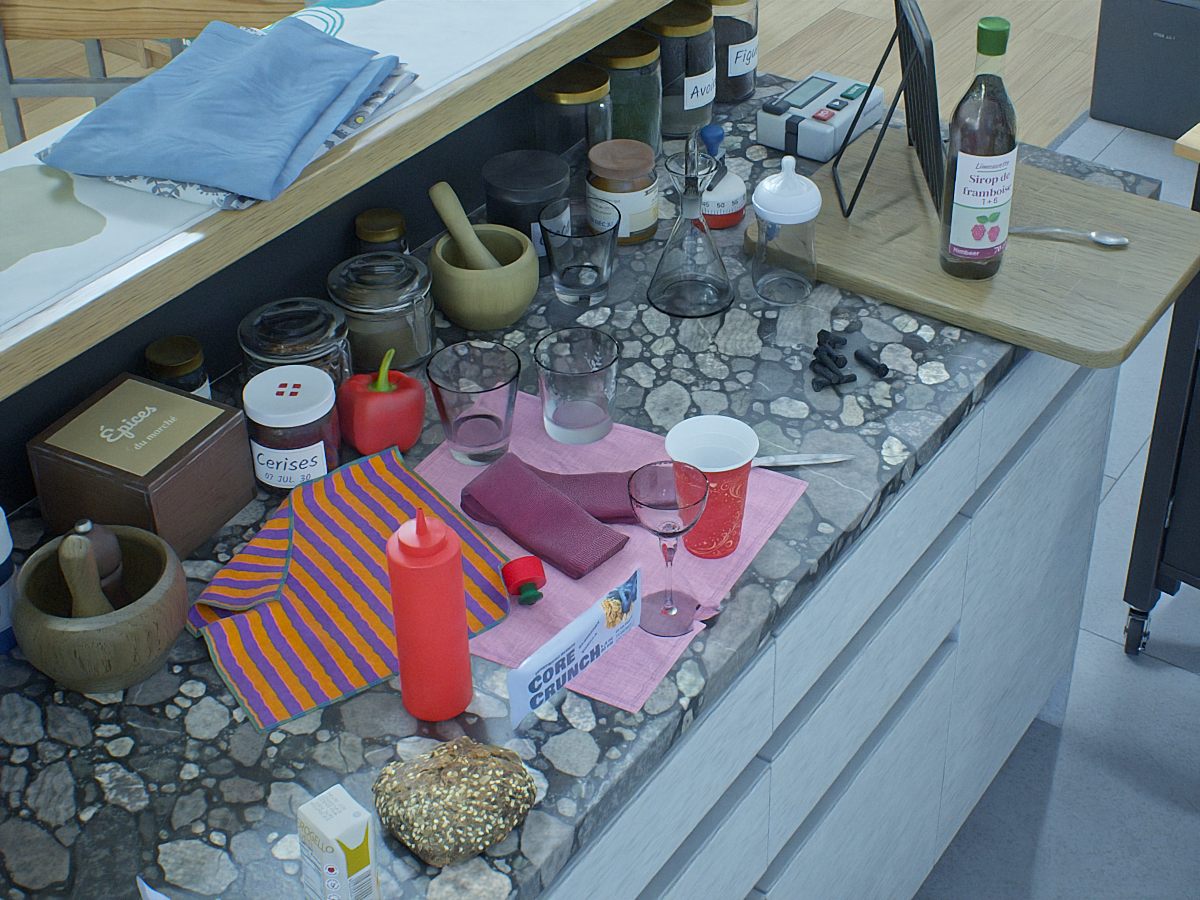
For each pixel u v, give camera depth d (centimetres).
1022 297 194.4
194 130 161.6
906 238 204.5
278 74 172.6
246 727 144.1
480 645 152.0
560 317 194.3
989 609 218.7
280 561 160.3
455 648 141.7
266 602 154.3
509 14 193.1
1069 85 452.5
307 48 177.4
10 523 164.8
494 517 163.2
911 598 192.3
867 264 199.7
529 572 154.7
